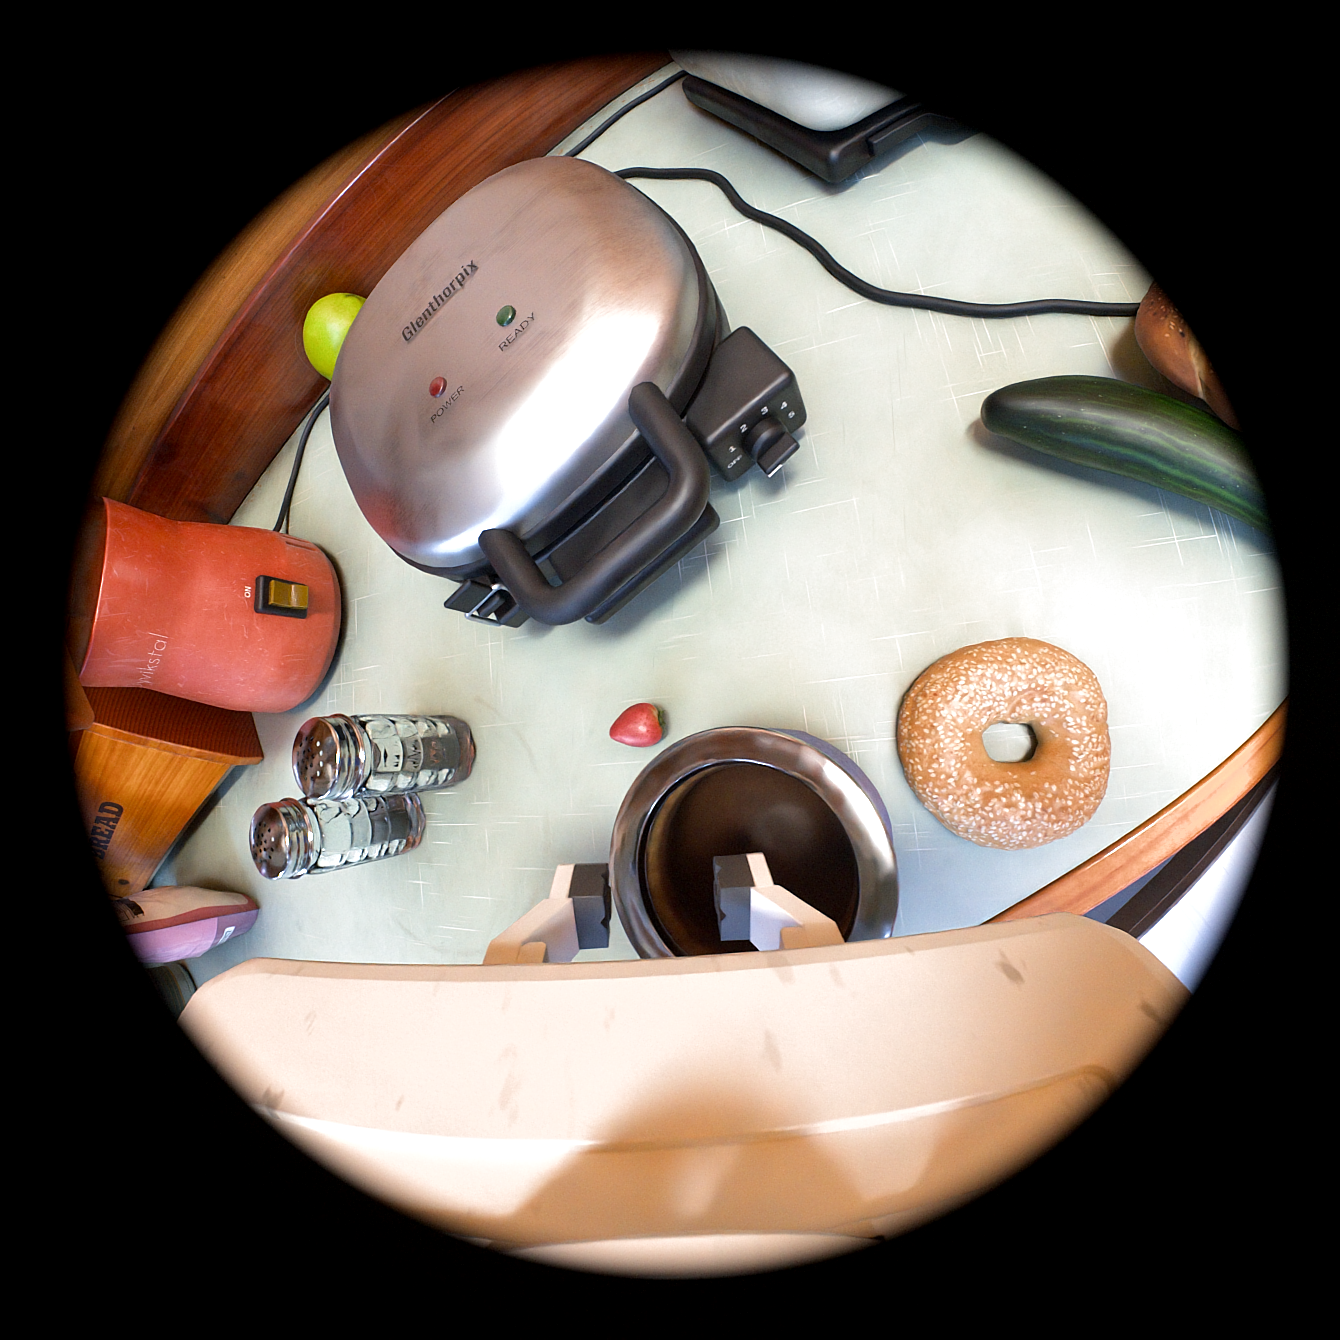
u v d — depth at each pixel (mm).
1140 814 201
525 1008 93
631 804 181
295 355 404
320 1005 91
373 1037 85
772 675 268
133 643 270
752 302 293
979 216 247
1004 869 220
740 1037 86
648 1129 71
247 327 360
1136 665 207
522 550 233
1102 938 97
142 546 270
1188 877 285
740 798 247
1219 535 197
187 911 368
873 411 261
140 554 267
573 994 96
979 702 208
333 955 373
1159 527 208
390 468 242
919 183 261
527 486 224
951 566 241
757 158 302
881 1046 82
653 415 207
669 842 203
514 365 218
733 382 231
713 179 308
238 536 338
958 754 209
